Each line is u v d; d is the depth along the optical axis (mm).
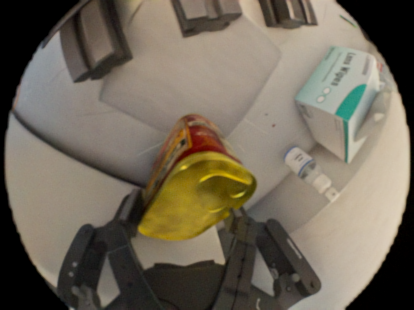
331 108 88
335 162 156
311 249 145
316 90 106
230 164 62
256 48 92
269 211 230
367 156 106
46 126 76
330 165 163
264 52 95
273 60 100
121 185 123
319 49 91
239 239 63
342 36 68
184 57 89
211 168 61
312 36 81
